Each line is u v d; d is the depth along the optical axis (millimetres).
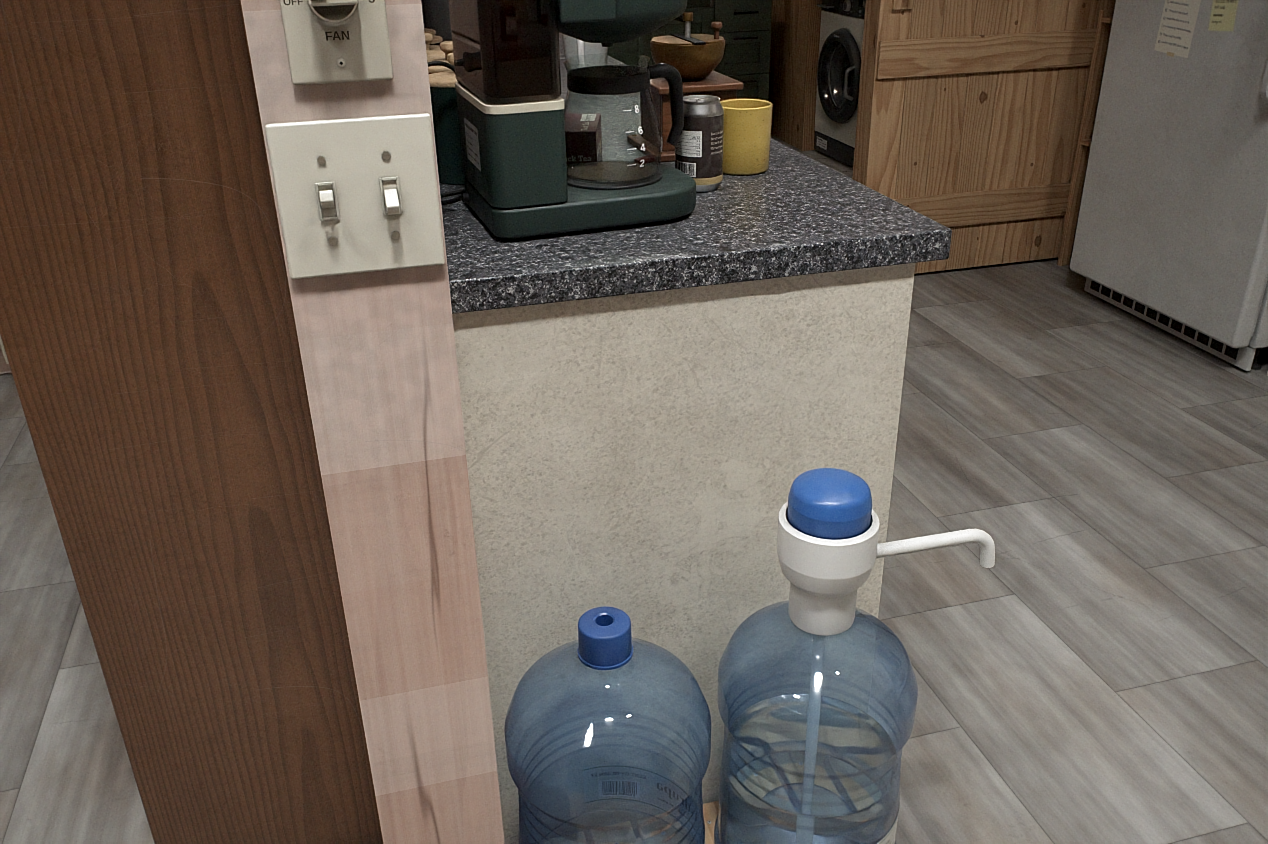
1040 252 3986
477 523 1280
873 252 1255
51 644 2041
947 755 1736
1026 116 3726
